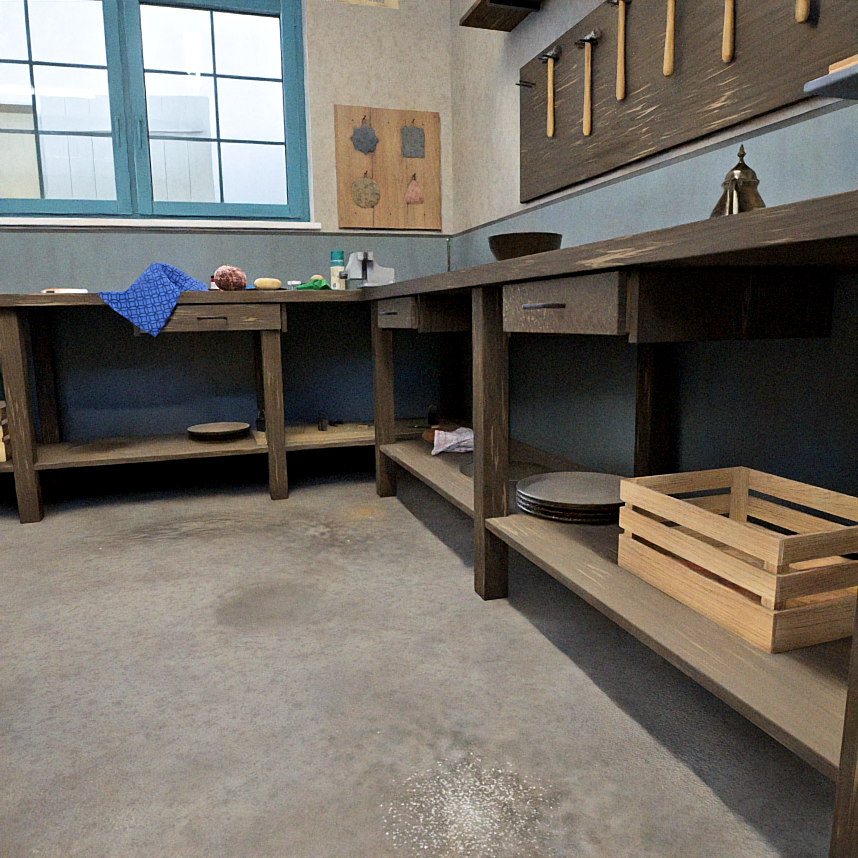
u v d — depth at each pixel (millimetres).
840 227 662
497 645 1505
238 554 2125
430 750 1141
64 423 3004
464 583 1861
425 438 2759
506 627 1592
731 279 1086
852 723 718
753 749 1120
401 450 2611
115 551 2170
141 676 1395
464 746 1150
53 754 1140
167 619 1665
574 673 1379
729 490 1692
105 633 1593
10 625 1640
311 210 3269
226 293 2561
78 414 3017
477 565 1767
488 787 1046
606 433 2211
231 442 2854
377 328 2659
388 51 3194
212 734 1194
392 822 976
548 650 1477
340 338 3330
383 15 3161
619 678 1355
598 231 2172
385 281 2530
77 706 1286
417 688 1335
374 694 1316
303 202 3272
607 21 2002
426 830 958
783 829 941
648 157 1895
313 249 3226
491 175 2930
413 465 2342
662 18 1768
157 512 2613
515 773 1077
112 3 2902
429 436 2738
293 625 1622
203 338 3133
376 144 3222
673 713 1230
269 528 2387
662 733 1172
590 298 1129
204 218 3172
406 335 3431
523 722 1215
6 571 2005
